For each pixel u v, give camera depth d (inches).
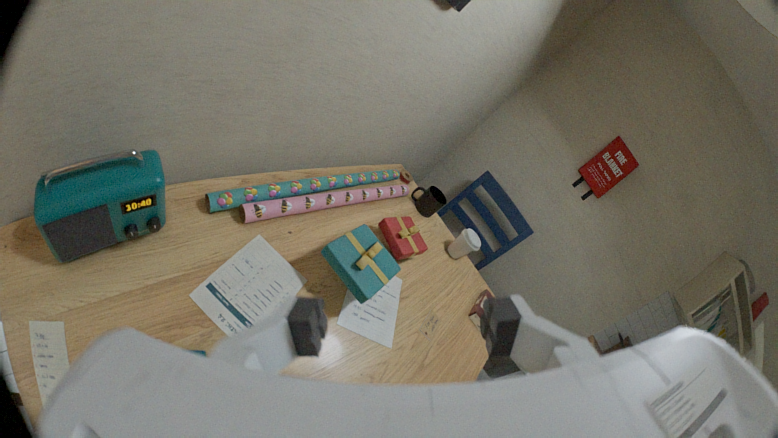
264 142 22.94
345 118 27.90
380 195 33.90
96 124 8.33
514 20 27.05
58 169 4.93
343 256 20.75
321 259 23.85
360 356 20.37
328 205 27.13
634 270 41.61
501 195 52.56
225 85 14.98
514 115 51.09
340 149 32.74
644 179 38.17
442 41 24.97
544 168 49.87
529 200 52.89
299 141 26.34
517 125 51.21
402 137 40.15
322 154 31.18
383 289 26.58
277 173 26.06
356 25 17.64
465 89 37.70
